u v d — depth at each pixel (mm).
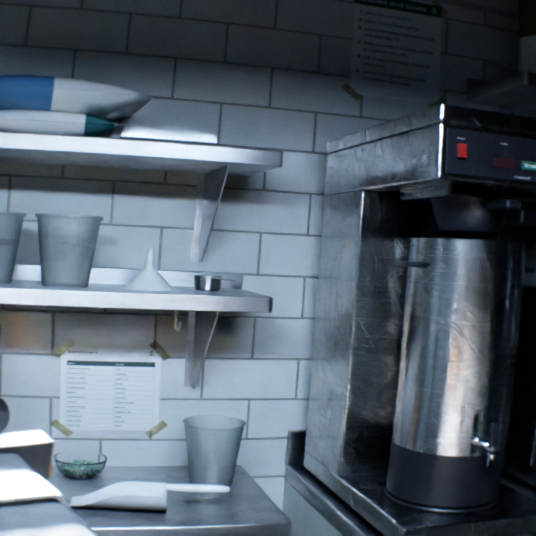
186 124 1528
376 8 1624
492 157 1104
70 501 1275
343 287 1412
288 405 1613
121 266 1507
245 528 1223
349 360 1363
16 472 336
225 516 1257
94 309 1497
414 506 1204
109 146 1255
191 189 1537
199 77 1530
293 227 1597
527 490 1444
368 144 1333
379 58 1630
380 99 1636
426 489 1195
